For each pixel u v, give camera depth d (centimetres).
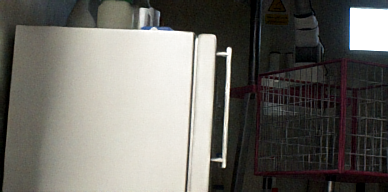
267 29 537.9
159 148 242.1
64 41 253.5
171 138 242.1
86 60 251.1
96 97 248.4
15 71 254.2
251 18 359.1
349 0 536.7
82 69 250.8
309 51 365.8
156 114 244.3
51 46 253.8
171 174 240.0
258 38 357.0
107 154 244.4
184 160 240.2
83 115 247.9
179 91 244.5
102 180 243.1
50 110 249.9
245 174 521.8
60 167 245.9
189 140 241.8
